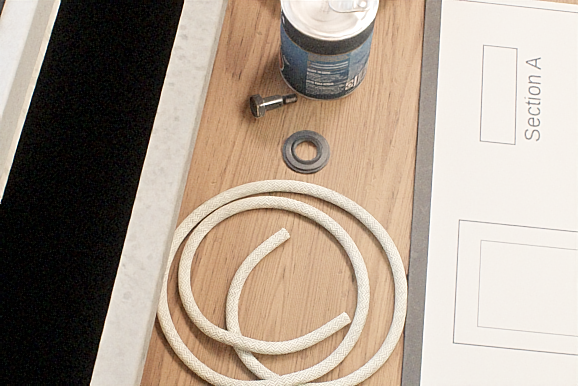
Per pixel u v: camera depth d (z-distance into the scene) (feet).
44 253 3.127
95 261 3.122
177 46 3.399
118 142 3.268
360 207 3.601
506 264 3.555
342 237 3.557
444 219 3.611
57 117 3.295
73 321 3.052
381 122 3.759
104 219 3.172
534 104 3.784
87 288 3.090
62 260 3.121
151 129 3.287
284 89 3.799
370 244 3.586
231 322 3.437
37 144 3.259
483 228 3.602
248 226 3.601
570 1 3.969
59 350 3.019
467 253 3.567
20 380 2.983
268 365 3.422
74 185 3.211
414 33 3.899
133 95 3.330
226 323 3.450
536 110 3.775
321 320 3.483
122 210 3.184
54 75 3.350
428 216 3.612
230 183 3.658
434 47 3.860
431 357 3.430
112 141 3.269
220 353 3.434
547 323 3.481
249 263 3.514
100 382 2.987
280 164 3.689
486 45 3.871
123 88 3.338
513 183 3.667
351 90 3.786
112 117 3.300
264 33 3.884
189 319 3.474
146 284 3.099
